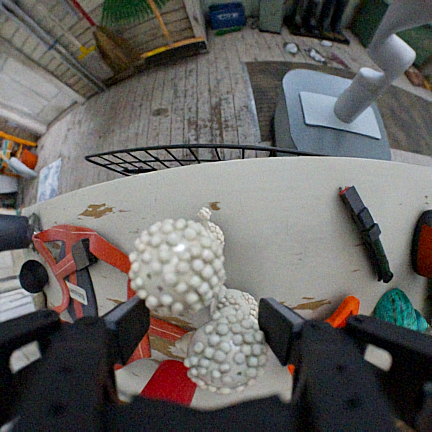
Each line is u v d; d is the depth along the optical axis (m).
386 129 0.613
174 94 0.859
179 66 0.870
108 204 0.156
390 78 0.154
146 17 0.468
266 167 0.130
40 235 0.169
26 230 0.184
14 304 0.454
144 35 0.603
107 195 0.157
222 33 0.809
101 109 0.979
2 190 1.051
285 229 0.126
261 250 0.129
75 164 0.997
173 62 0.882
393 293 0.093
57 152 1.078
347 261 0.115
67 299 0.156
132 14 0.407
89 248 0.150
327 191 0.120
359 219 0.102
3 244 0.130
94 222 0.160
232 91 0.797
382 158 0.384
